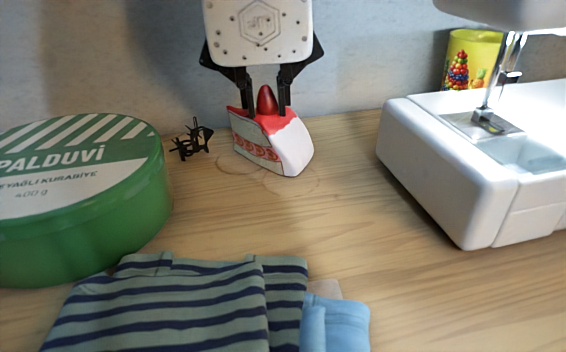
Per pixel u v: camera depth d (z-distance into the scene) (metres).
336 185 0.411
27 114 0.455
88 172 0.300
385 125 0.406
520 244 0.333
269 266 0.304
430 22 0.533
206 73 0.486
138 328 0.236
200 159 0.459
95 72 0.449
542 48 0.616
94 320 0.248
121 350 0.222
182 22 0.443
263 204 0.383
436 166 0.326
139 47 0.446
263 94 0.398
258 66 0.500
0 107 0.442
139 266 0.301
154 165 0.321
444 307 0.277
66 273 0.288
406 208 0.376
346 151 0.474
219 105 0.517
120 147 0.335
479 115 0.342
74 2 0.403
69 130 0.364
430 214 0.349
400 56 0.551
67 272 0.288
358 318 0.252
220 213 0.371
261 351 0.218
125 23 0.428
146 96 0.482
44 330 0.263
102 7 0.412
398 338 0.256
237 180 0.420
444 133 0.334
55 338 0.236
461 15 0.290
